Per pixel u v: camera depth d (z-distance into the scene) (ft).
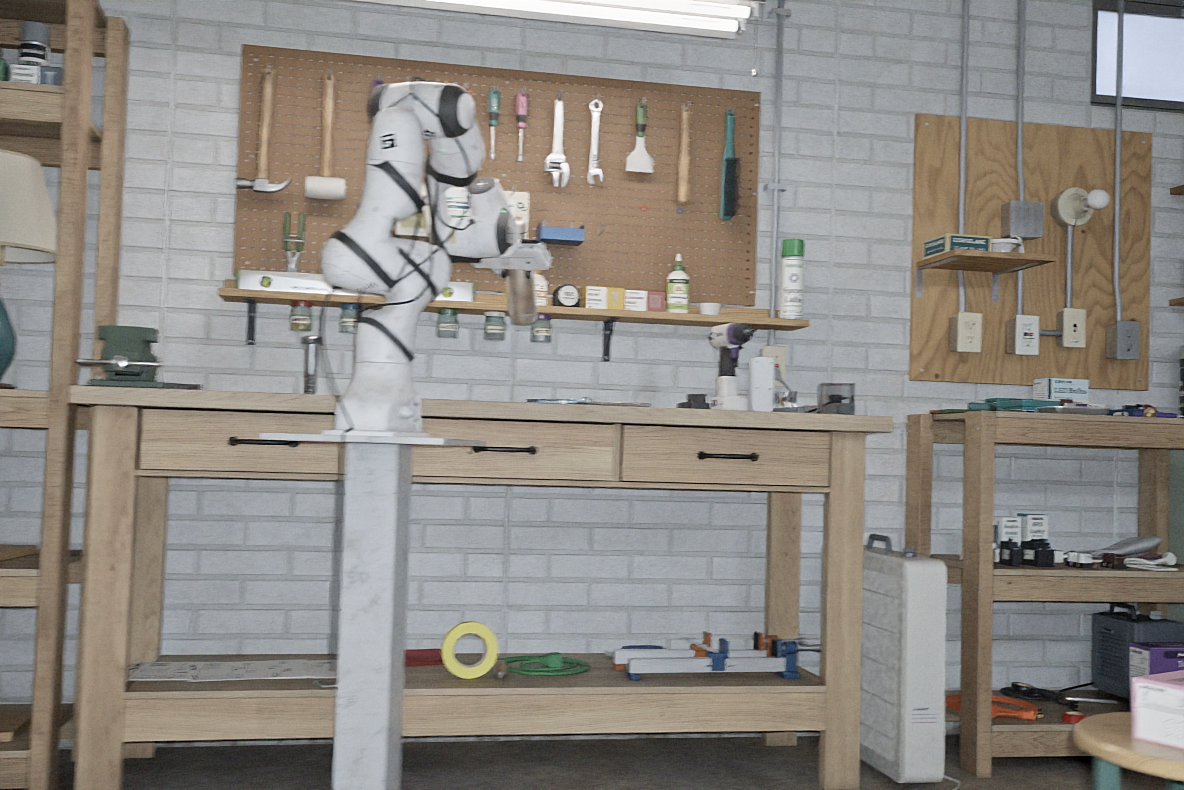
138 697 8.178
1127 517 11.520
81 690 8.114
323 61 10.142
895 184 11.189
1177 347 11.691
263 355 10.039
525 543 10.403
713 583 10.730
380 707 7.141
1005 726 9.666
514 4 9.049
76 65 8.344
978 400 11.288
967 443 9.947
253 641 9.942
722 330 9.195
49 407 8.229
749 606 10.776
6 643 9.582
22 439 9.660
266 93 9.897
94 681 8.131
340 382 10.152
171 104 9.978
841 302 11.044
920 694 9.107
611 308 10.243
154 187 9.923
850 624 9.180
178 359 9.910
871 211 11.150
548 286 10.441
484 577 10.340
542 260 9.142
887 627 9.425
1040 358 11.333
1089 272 11.463
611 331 10.383
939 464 11.188
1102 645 11.112
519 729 8.667
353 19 10.300
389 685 7.158
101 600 8.158
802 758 10.033
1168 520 11.230
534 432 8.717
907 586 9.119
